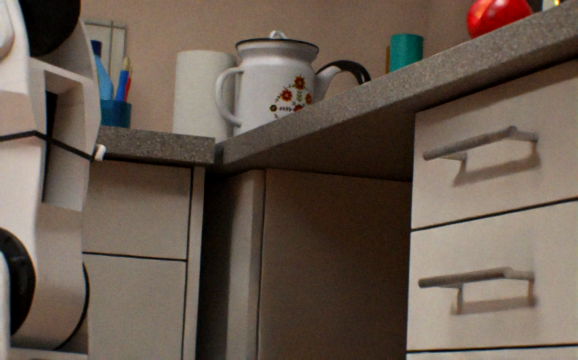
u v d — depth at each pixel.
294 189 2.610
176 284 2.588
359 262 2.636
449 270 1.943
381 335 2.635
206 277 2.758
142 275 2.571
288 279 2.590
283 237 2.595
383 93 2.063
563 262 1.709
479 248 1.880
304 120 2.301
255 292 2.571
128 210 2.574
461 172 1.938
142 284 2.569
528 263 1.775
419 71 1.972
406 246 2.667
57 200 2.059
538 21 1.719
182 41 3.254
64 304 1.996
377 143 2.330
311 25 3.354
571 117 1.720
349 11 3.387
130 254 2.568
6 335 1.909
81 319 2.036
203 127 3.054
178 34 3.253
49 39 2.038
